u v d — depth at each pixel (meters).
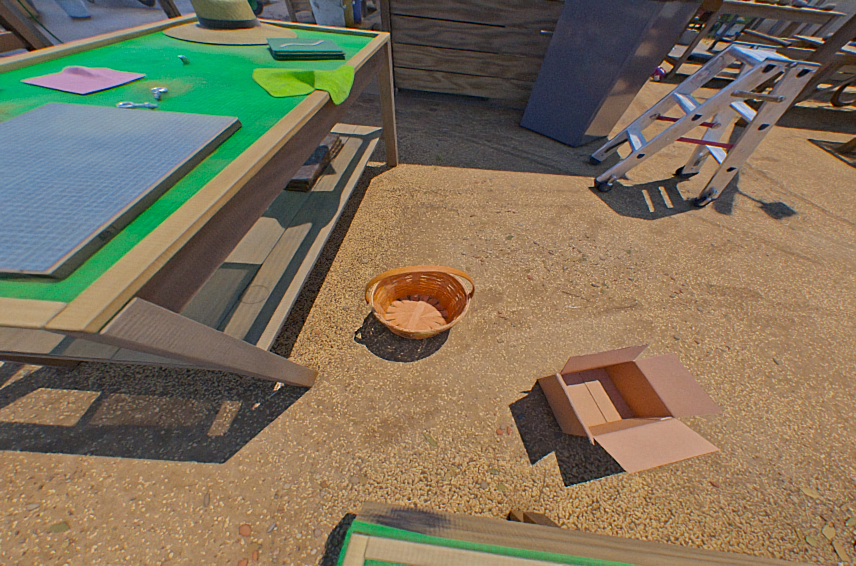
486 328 1.034
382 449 0.766
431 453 0.769
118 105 0.568
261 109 0.628
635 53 1.528
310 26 1.117
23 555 0.594
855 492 0.787
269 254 0.880
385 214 1.412
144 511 0.651
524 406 0.867
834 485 0.795
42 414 0.757
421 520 0.412
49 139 0.450
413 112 2.261
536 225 1.449
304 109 0.603
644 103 2.877
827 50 2.094
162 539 0.625
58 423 0.747
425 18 2.050
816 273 1.377
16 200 0.356
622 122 2.484
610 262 1.314
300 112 0.592
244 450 0.741
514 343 1.004
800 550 0.697
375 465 0.742
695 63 3.466
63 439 0.726
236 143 0.524
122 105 0.577
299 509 0.674
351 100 0.886
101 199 0.369
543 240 1.377
